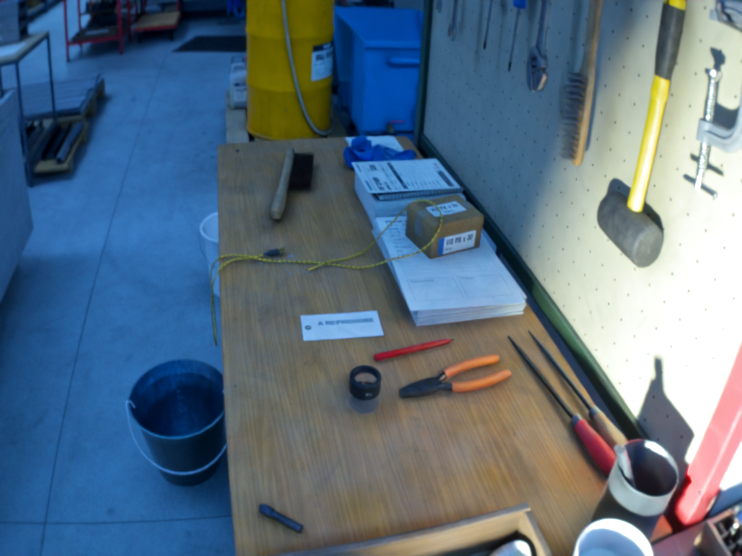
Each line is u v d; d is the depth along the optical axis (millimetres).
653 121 667
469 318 997
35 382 2044
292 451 750
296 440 765
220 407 1838
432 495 703
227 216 1246
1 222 2215
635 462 652
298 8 3301
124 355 2224
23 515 1560
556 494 704
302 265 1107
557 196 982
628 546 571
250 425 781
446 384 850
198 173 3619
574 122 801
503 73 1139
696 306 651
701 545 607
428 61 1561
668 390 710
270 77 3497
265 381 852
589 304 904
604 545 589
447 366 900
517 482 721
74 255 2789
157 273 2701
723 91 567
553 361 906
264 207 1286
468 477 727
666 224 702
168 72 5606
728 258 588
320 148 1576
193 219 3137
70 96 4324
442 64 1464
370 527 662
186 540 1596
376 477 723
